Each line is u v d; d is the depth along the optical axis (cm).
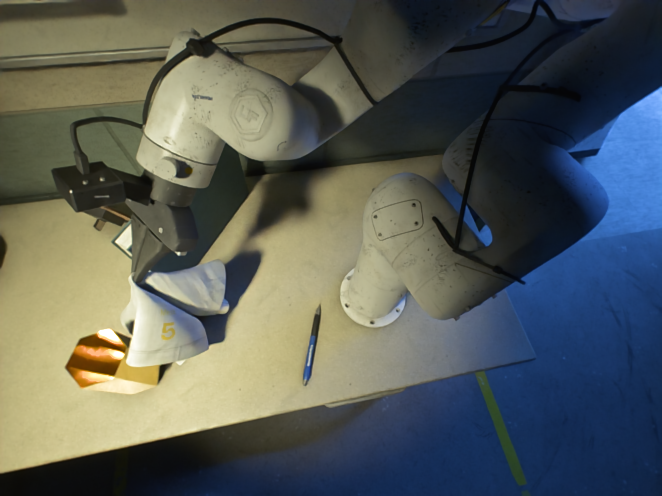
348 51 33.1
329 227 69.2
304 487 130.5
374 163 77.8
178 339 46.3
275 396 54.0
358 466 134.6
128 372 45.0
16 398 52.0
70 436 50.1
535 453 139.8
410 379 56.2
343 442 138.2
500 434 142.4
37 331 56.8
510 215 30.0
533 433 143.3
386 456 136.7
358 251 66.9
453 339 59.7
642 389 153.9
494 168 30.5
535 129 29.7
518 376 153.9
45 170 63.7
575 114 28.7
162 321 43.4
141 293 40.6
